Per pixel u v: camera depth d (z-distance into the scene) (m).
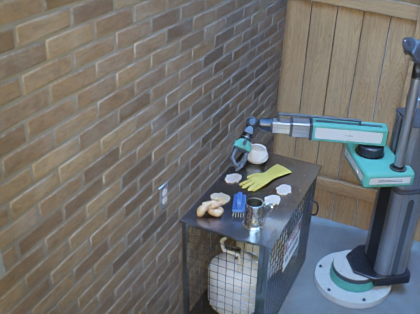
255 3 2.809
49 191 1.554
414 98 2.613
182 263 2.682
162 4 1.933
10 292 1.460
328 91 3.455
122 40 1.745
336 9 3.219
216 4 2.371
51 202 1.574
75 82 1.560
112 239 1.974
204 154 2.641
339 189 3.681
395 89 3.319
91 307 1.920
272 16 3.117
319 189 3.777
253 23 2.849
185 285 2.730
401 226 3.055
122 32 1.733
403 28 3.150
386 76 3.302
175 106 2.229
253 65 3.011
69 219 1.687
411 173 2.800
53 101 1.483
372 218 3.272
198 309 2.939
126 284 2.152
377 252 3.200
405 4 3.048
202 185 2.704
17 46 1.296
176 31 2.083
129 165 1.979
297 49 3.396
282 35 3.380
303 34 3.344
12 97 1.319
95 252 1.877
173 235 2.508
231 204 2.690
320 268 3.377
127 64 1.815
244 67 2.886
